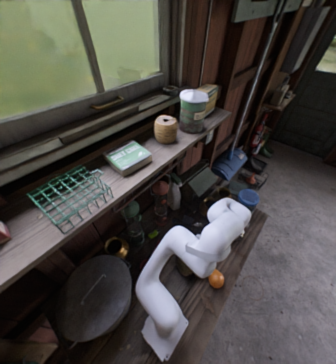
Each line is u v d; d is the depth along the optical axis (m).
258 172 2.581
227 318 1.417
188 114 0.690
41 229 0.428
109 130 0.547
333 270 1.713
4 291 0.713
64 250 0.846
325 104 2.518
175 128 0.653
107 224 1.012
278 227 1.984
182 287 0.826
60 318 0.600
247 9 0.904
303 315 1.466
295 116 2.799
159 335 0.656
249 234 1.024
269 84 1.927
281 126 2.980
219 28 0.979
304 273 1.676
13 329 0.841
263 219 1.097
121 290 0.652
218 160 1.901
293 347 1.341
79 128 0.496
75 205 0.477
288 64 1.895
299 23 1.698
